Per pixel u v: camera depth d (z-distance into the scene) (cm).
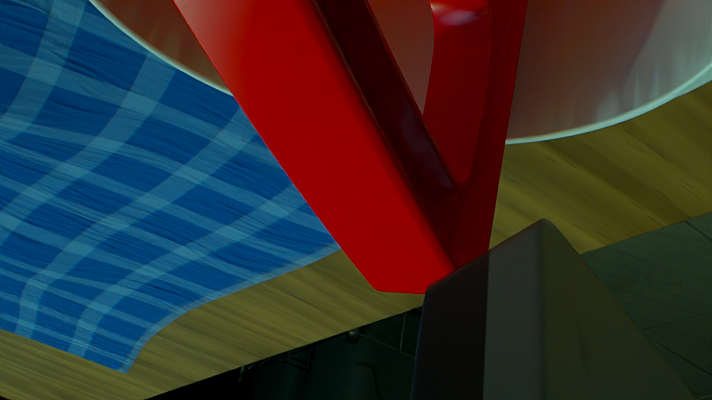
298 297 46.5
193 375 58.3
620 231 37.2
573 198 35.6
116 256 44.6
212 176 37.4
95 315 51.7
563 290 5.3
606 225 36.9
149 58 31.1
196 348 54.2
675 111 30.2
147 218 41.2
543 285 5.1
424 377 5.1
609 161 33.2
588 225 37.1
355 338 221.2
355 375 221.6
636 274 227.9
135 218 41.3
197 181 37.9
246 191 38.1
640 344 6.0
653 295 235.7
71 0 28.7
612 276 230.5
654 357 6.2
